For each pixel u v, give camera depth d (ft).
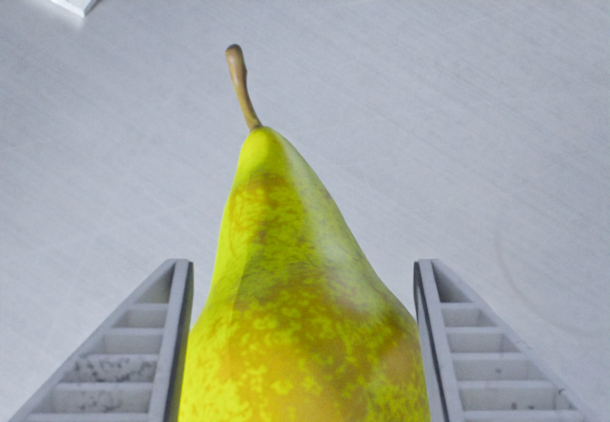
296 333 1.061
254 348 1.059
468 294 1.068
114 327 1.012
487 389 0.939
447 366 0.963
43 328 1.504
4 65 1.610
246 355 1.059
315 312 1.073
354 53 1.656
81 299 1.520
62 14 1.640
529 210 1.605
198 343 1.095
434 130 1.630
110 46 1.630
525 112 1.649
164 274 1.093
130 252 1.544
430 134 1.628
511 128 1.640
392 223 1.584
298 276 1.104
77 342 1.502
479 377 0.979
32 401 0.906
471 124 1.637
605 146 1.643
